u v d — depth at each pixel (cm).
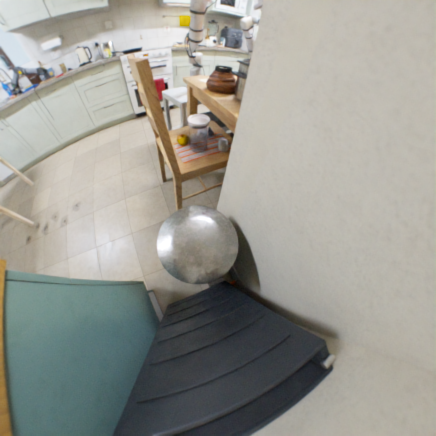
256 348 20.8
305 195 21.2
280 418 8.6
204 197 115.4
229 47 136.8
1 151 75.6
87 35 72.0
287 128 19.2
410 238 7.1
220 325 35.6
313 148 16.6
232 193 48.3
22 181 109.0
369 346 11.0
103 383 14.1
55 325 13.8
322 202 18.4
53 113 95.5
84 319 21.7
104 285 37.4
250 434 7.5
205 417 8.7
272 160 25.6
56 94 82.7
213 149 77.1
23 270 65.3
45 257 76.1
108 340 24.5
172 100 94.0
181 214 49.0
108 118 145.8
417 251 6.5
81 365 13.2
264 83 18.4
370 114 7.9
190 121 60.9
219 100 50.6
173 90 99.2
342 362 12.4
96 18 62.1
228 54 132.6
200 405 10.7
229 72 48.2
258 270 49.9
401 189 7.5
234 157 38.2
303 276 27.1
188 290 82.9
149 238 96.5
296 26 8.4
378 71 5.3
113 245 91.0
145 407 10.7
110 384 15.2
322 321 22.7
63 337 13.8
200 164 71.2
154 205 108.8
